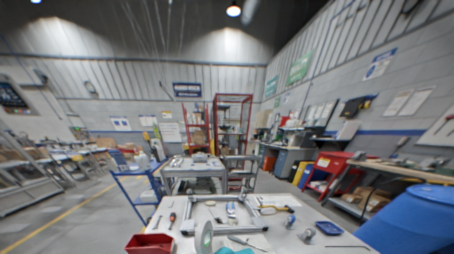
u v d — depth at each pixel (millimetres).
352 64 2563
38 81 5232
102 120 6386
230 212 777
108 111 6167
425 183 1090
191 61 5277
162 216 762
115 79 5483
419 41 1787
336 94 2911
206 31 4800
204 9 4483
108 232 1982
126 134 6866
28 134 6526
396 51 1996
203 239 437
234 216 745
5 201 2294
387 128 2176
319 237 618
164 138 7116
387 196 2169
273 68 5156
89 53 4953
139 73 5415
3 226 2094
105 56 5030
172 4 4374
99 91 5696
